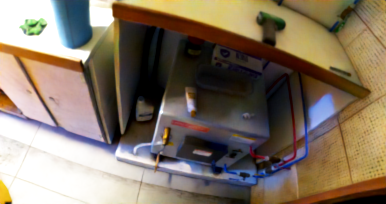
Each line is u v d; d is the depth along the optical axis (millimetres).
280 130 1101
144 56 1143
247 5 674
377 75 564
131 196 1071
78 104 797
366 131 566
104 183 1068
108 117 996
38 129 1110
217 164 1127
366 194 567
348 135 642
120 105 895
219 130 788
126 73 832
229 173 1080
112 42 742
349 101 652
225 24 558
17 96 845
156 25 509
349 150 618
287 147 1025
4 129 1032
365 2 654
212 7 597
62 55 503
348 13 684
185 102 792
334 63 634
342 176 613
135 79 1104
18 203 852
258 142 834
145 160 1117
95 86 711
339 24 793
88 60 565
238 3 663
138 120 1226
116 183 1088
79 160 1097
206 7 588
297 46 609
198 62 931
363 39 645
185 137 864
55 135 1129
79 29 511
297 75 1058
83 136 1185
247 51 539
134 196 1075
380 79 551
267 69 1126
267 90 1245
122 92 854
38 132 1100
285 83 1170
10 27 535
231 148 917
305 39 659
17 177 918
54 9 430
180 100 791
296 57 527
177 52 935
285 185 936
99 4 674
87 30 543
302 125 917
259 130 806
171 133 868
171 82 828
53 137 1118
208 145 870
